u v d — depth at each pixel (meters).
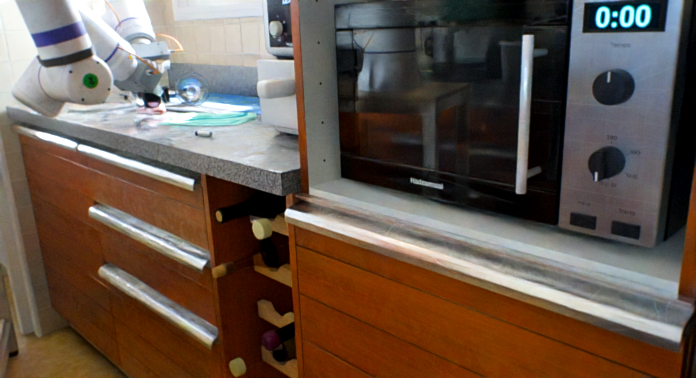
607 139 0.636
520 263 0.696
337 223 0.880
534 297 0.654
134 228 1.437
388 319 0.865
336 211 0.913
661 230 0.632
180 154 1.167
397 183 0.872
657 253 0.653
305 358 1.046
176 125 1.436
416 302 0.816
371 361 0.915
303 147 0.950
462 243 0.755
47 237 2.023
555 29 0.650
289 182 0.958
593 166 0.631
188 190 1.219
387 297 0.856
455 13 0.736
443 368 0.807
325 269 0.947
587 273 0.633
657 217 0.618
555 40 0.652
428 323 0.808
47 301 2.181
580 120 0.652
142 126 1.439
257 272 1.292
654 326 0.568
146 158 1.343
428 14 0.765
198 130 1.355
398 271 0.828
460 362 0.782
